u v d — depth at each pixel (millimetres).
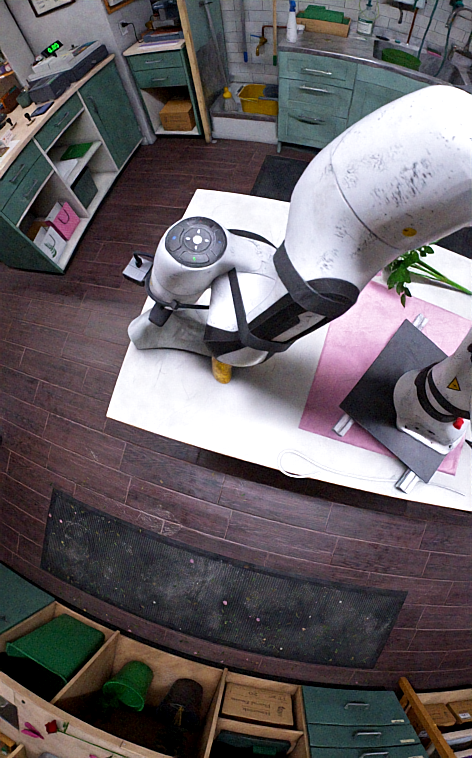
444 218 165
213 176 1977
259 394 787
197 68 1388
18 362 1796
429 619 1382
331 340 803
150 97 1709
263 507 1573
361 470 741
